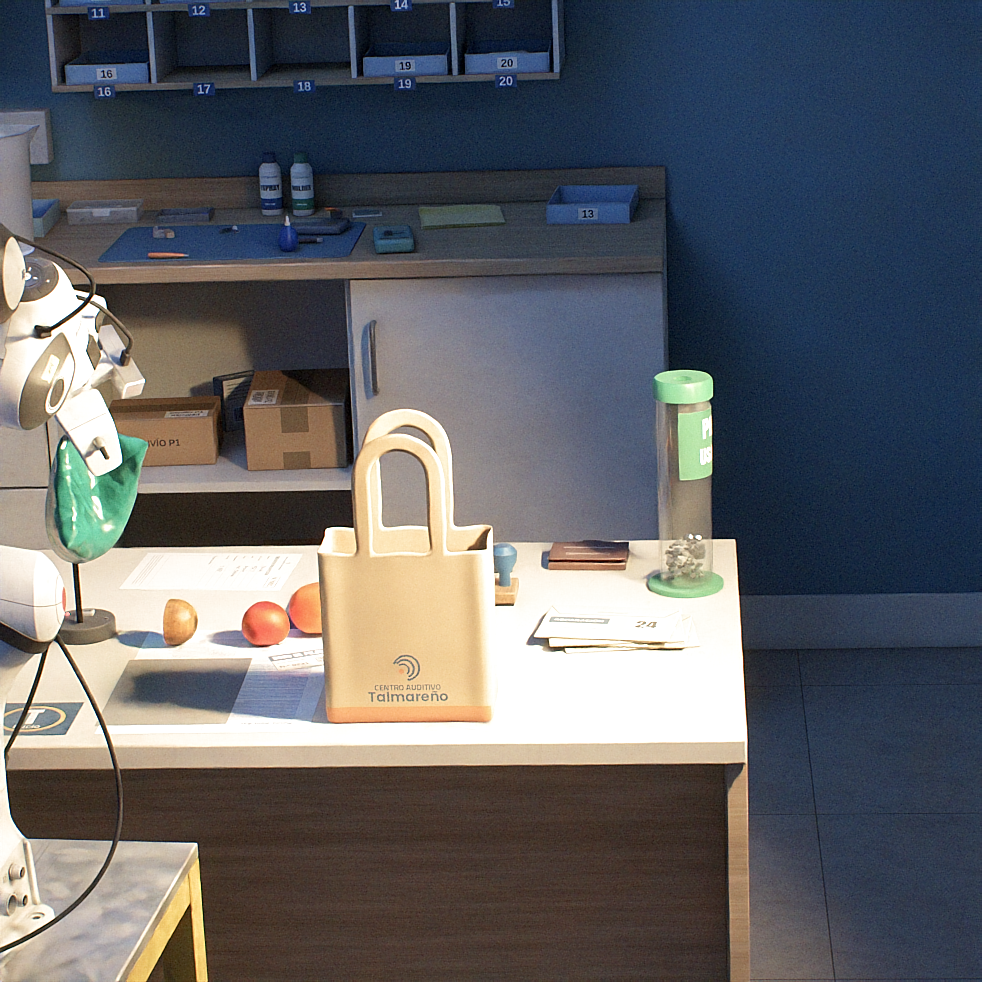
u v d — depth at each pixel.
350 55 4.875
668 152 5.116
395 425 3.038
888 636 5.348
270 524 5.362
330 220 4.935
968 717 4.995
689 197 5.138
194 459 4.959
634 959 3.418
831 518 5.299
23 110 5.137
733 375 5.230
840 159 5.099
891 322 5.181
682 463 3.369
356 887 3.415
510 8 5.046
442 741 2.985
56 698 3.152
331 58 5.094
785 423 5.251
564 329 4.714
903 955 4.097
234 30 5.091
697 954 3.411
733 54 5.056
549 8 5.042
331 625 3.010
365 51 5.016
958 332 5.178
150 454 4.956
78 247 4.888
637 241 4.761
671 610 3.318
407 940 3.431
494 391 4.754
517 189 5.140
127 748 3.009
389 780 3.370
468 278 4.699
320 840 3.400
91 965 2.641
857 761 4.817
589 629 3.264
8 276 2.534
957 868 4.381
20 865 2.701
